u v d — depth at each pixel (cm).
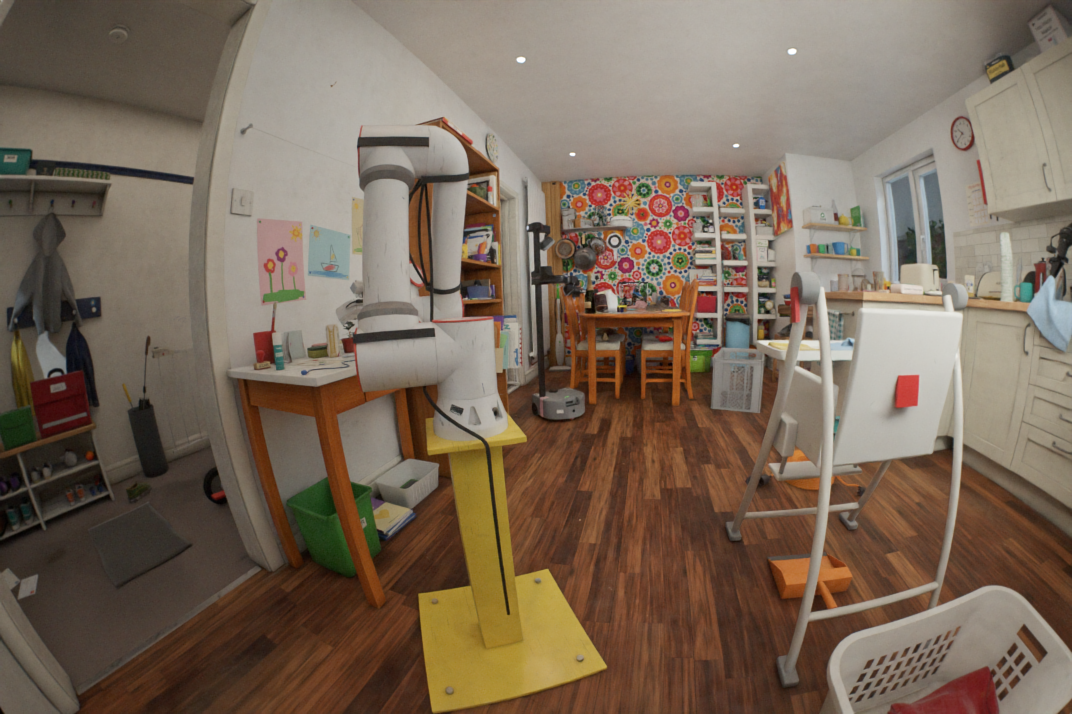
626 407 281.5
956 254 148.0
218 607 62.3
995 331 89.0
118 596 41.6
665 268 423.1
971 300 103.7
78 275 81.5
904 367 54.9
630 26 146.0
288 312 107.6
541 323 256.1
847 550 87.6
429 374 60.3
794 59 146.6
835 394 64.4
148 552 68.1
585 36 157.3
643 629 77.1
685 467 172.6
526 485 164.6
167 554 72.4
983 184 93.3
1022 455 63.8
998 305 83.8
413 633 75.0
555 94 225.2
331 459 75.4
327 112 111.7
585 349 307.9
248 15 60.0
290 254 106.5
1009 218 85.7
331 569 94.7
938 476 107.6
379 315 56.4
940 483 101.9
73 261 76.6
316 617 73.0
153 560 65.7
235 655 48.8
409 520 131.0
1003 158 71.2
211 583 70.5
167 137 124.6
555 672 64.2
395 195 59.9
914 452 58.4
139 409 122.9
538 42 162.6
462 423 62.1
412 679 59.7
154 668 29.2
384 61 137.7
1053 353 50.1
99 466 86.7
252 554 88.0
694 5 121.6
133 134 97.6
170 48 71.5
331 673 55.4
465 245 200.4
